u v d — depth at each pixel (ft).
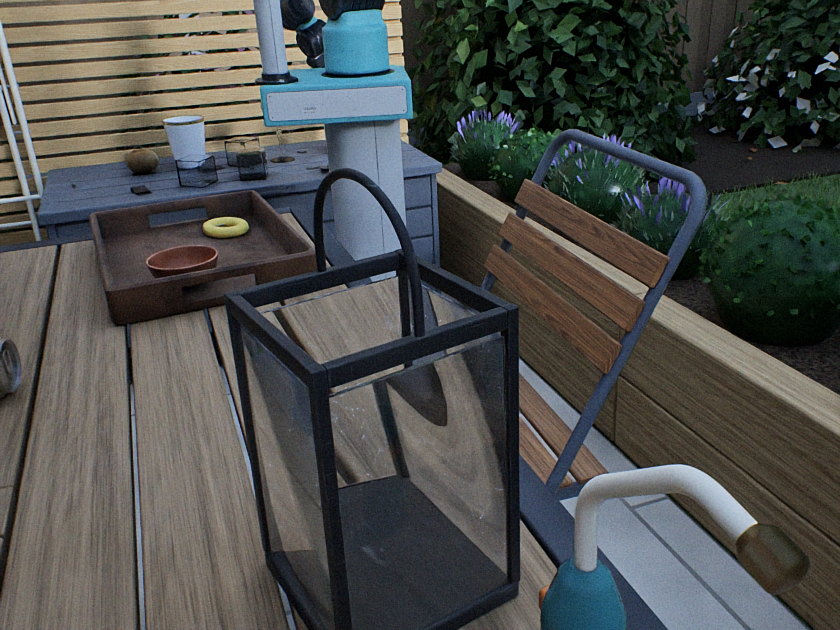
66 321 3.227
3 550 1.994
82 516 2.070
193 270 3.344
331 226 7.922
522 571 1.809
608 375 3.370
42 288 3.577
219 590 1.801
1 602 1.806
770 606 4.865
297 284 1.656
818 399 4.525
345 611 1.470
